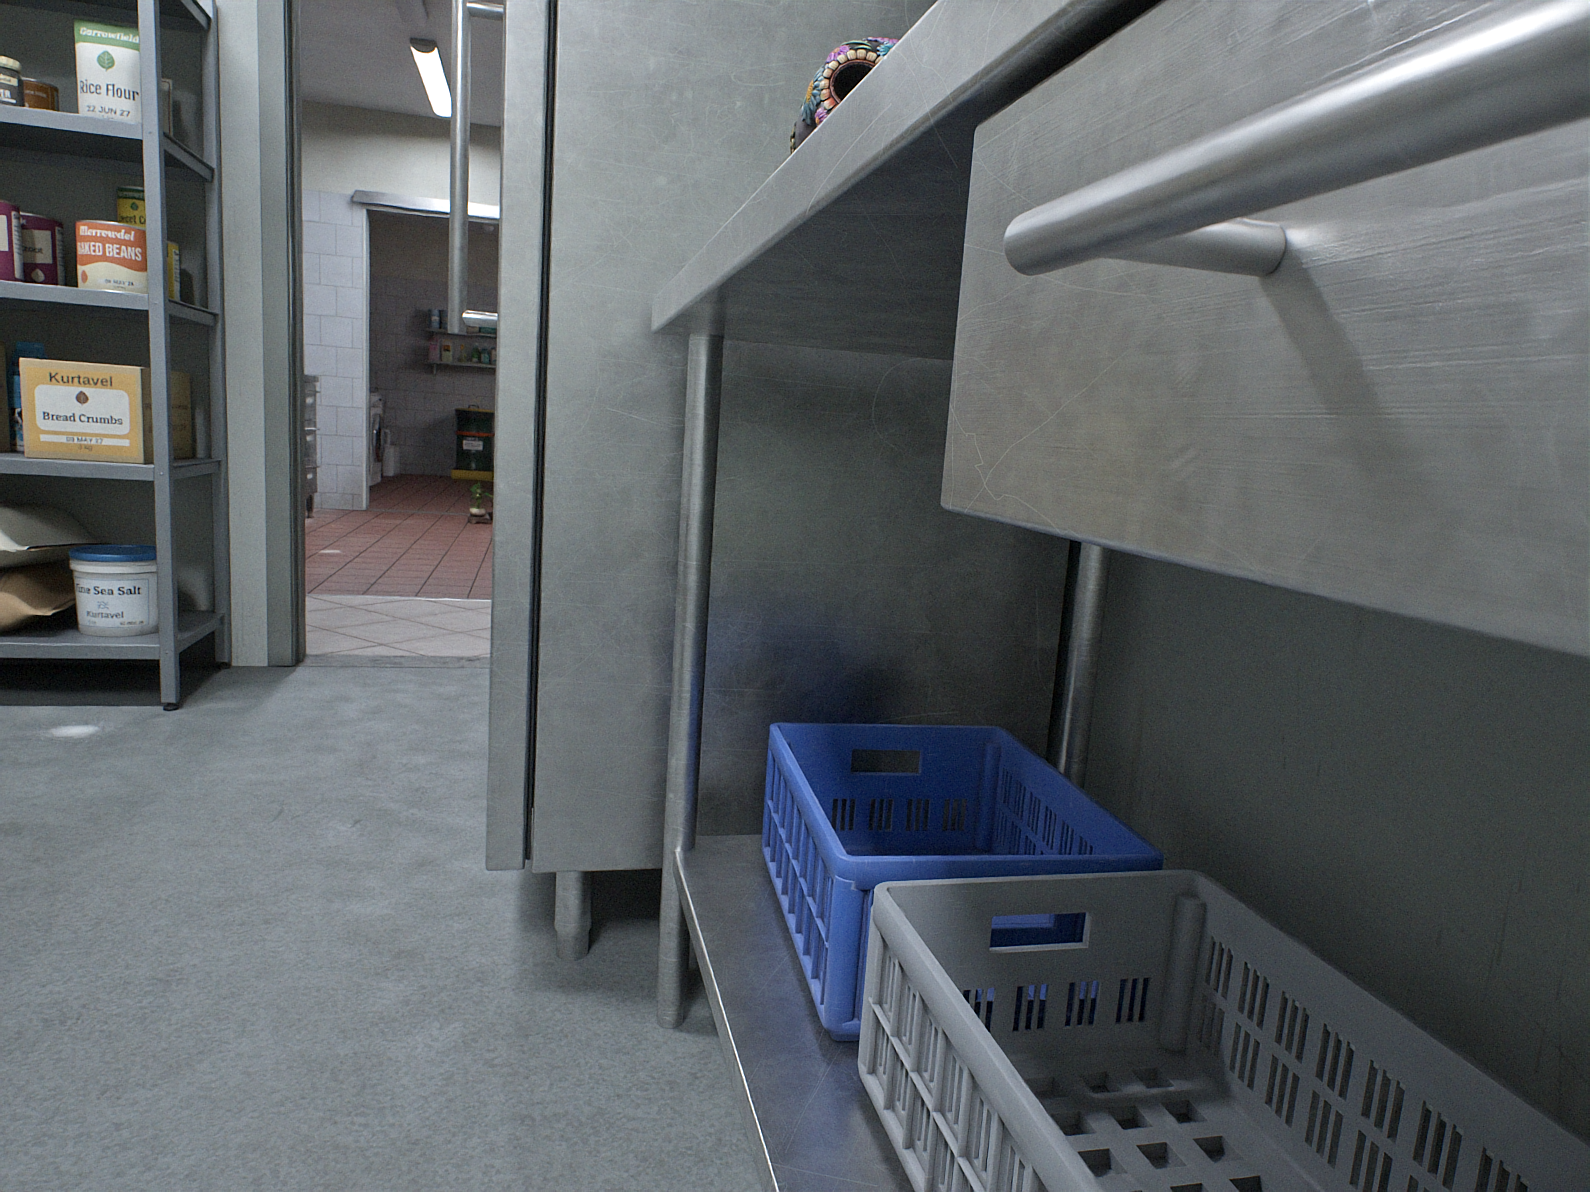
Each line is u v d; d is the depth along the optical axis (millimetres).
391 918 1525
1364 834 976
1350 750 996
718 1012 930
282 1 2625
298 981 1345
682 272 938
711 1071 1216
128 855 1672
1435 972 896
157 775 2026
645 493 1314
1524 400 138
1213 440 202
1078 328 254
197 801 1911
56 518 2563
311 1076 1158
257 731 2332
